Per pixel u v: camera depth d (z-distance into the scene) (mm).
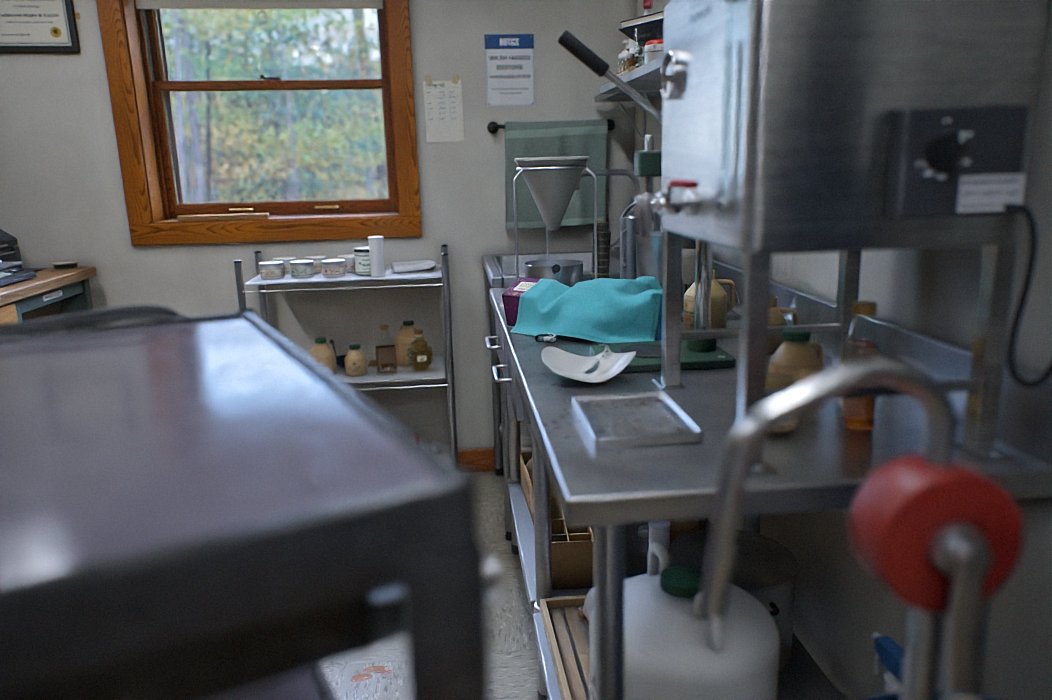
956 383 998
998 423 1058
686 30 1107
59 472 503
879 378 637
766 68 880
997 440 1061
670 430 1099
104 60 2808
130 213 2910
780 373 1127
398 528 442
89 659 376
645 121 2873
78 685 423
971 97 910
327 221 2985
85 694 426
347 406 624
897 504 646
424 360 2891
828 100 894
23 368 770
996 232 949
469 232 3066
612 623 986
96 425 593
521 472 2448
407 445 524
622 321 1666
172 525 424
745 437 637
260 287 2979
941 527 650
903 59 893
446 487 455
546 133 2929
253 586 408
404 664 2034
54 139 2847
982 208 904
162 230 2933
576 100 2999
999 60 904
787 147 901
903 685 717
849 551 1523
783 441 1075
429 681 466
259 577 408
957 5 886
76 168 2875
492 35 2916
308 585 422
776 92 886
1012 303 1053
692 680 1094
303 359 759
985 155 892
